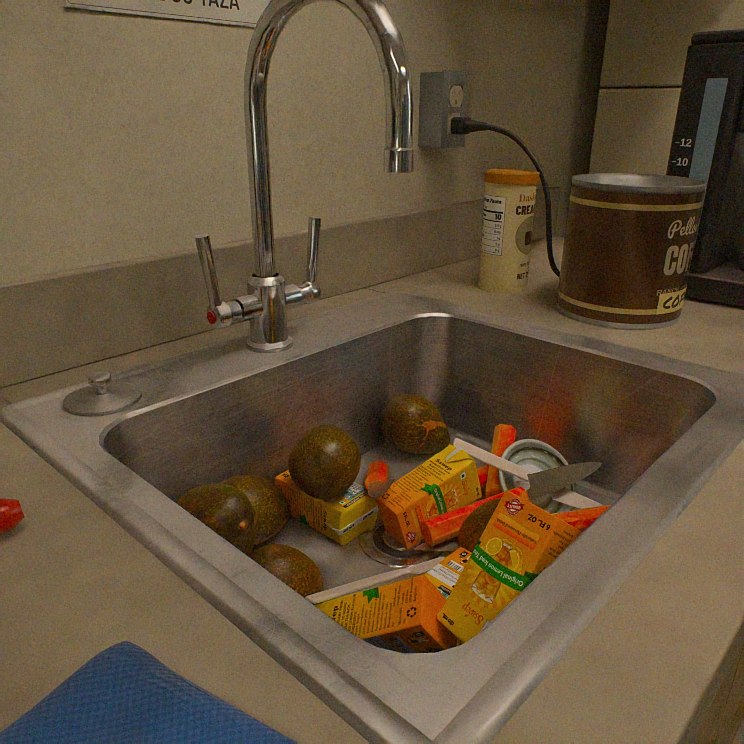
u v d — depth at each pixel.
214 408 0.635
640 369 0.689
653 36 1.181
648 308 0.783
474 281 1.010
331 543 0.659
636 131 1.247
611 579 0.371
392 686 0.304
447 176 1.077
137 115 0.670
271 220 0.675
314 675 0.308
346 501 0.656
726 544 0.407
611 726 0.288
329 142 0.870
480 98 1.087
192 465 0.629
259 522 0.610
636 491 0.458
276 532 0.641
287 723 0.288
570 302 0.831
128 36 0.643
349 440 0.637
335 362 0.747
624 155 1.275
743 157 0.875
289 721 0.289
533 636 0.332
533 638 0.331
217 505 0.473
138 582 0.373
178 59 0.687
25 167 0.606
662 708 0.296
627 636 0.336
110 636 0.335
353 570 0.621
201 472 0.638
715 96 0.820
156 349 0.725
